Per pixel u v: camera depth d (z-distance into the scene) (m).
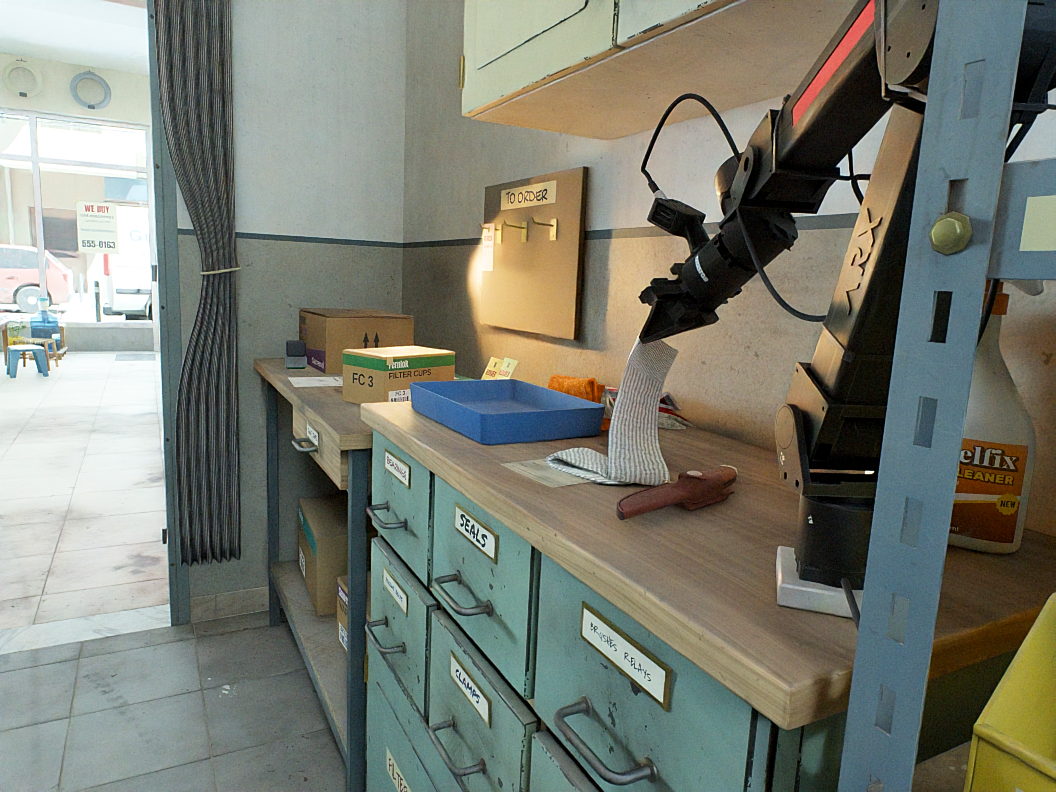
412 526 1.022
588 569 0.587
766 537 0.644
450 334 2.064
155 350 9.105
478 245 1.869
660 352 0.836
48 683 1.934
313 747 1.724
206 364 2.125
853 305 0.464
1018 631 0.513
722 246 0.706
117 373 7.216
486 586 0.800
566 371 1.499
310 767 1.655
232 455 2.215
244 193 2.162
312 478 2.401
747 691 0.433
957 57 0.321
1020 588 0.556
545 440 0.984
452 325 2.048
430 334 2.209
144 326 9.005
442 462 0.874
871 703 0.371
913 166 0.406
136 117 8.464
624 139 1.291
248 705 1.877
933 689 0.495
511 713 0.755
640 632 0.547
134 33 6.914
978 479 0.623
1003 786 0.338
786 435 0.525
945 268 0.329
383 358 1.443
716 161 1.087
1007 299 0.618
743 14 0.686
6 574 2.579
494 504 0.745
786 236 0.691
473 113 1.168
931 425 0.374
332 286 2.328
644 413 0.830
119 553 2.808
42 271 8.416
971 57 0.315
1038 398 0.705
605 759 0.597
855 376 0.477
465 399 1.212
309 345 2.068
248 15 2.089
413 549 1.022
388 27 2.277
